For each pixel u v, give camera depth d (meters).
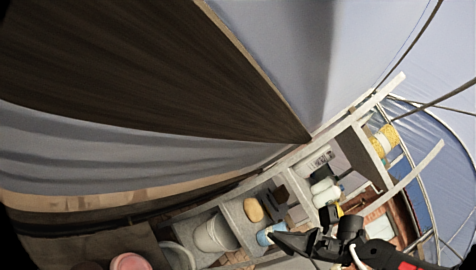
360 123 0.962
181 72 0.112
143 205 0.571
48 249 0.056
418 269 0.106
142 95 0.108
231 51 0.120
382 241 0.212
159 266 0.191
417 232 2.042
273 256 0.665
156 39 0.081
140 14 0.064
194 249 0.898
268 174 0.761
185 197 0.804
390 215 2.770
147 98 0.113
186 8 0.075
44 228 0.278
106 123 0.106
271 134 0.433
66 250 0.084
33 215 0.145
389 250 0.186
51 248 0.062
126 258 0.137
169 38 0.085
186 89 0.130
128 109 0.110
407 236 2.370
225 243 1.026
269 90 0.209
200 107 0.162
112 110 0.101
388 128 0.687
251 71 0.155
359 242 0.241
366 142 0.626
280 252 0.659
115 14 0.056
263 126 0.331
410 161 1.360
